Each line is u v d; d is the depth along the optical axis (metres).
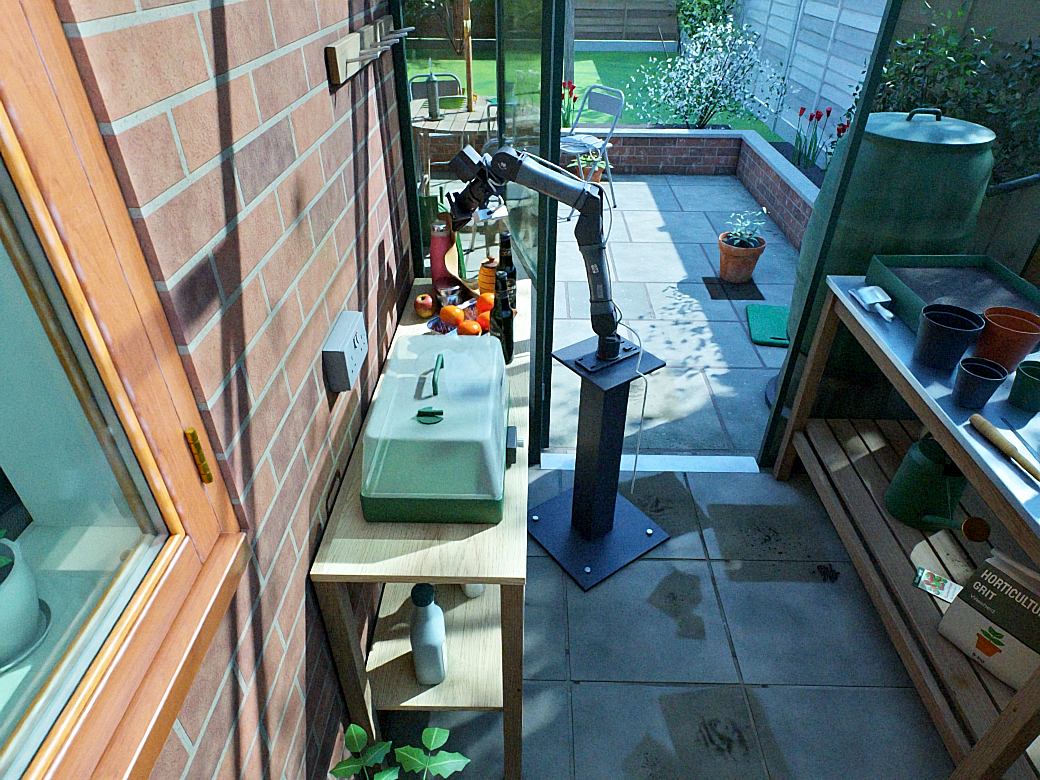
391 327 1.698
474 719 1.659
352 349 1.188
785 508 2.278
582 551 2.093
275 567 0.942
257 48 0.856
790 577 2.033
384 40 1.487
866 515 1.900
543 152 1.803
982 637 1.481
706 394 2.846
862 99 1.721
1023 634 1.400
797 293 2.482
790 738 1.625
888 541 1.819
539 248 1.966
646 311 3.470
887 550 1.792
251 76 0.839
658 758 1.583
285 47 0.951
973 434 1.348
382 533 1.140
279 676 0.964
